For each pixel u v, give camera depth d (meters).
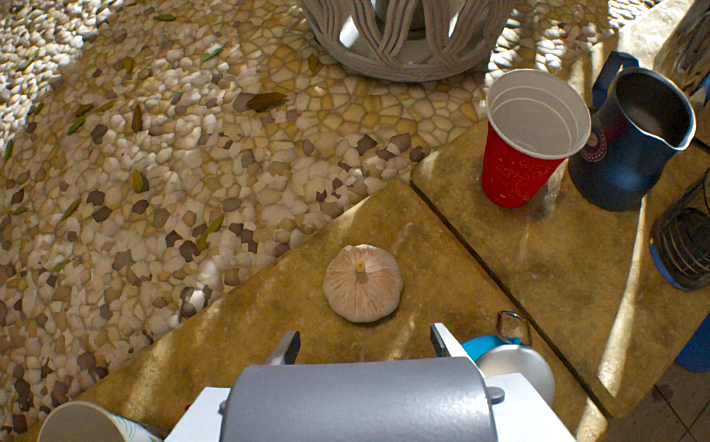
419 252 0.379
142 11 0.593
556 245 0.372
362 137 0.463
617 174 0.337
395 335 0.352
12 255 0.434
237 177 0.452
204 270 0.413
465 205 0.393
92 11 0.614
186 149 0.472
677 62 0.380
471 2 0.361
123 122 0.501
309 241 0.391
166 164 0.469
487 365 0.224
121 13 0.599
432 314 0.357
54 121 0.515
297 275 0.378
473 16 0.387
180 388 0.342
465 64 0.471
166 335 0.368
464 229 0.389
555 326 0.344
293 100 0.492
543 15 0.535
